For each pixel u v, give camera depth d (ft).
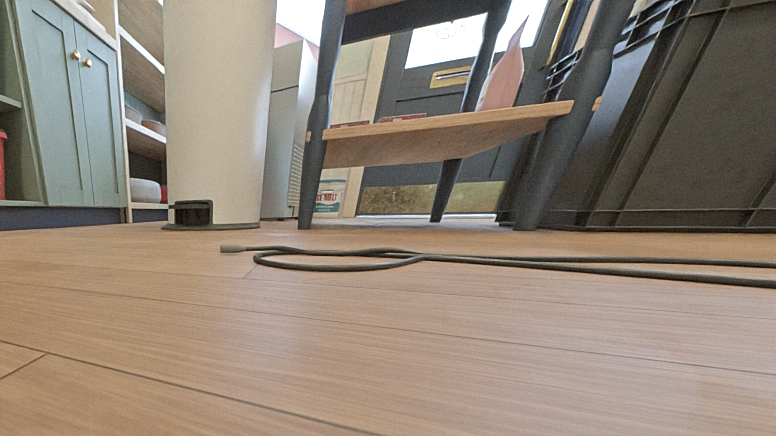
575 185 2.186
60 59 3.760
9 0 3.126
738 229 1.775
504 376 0.306
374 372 0.317
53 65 3.679
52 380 0.312
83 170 4.358
